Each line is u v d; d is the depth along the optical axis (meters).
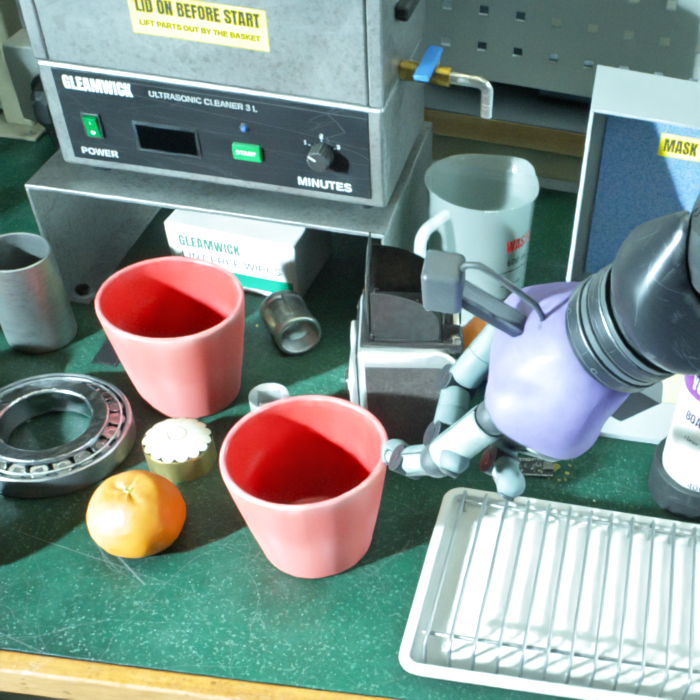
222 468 0.585
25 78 0.881
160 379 0.688
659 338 0.391
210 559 0.650
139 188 0.740
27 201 0.895
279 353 0.805
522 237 0.817
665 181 0.853
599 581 0.691
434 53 0.713
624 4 0.929
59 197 0.769
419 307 0.651
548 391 0.435
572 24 0.945
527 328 0.438
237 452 0.614
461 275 0.406
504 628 0.616
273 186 0.743
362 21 0.645
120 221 0.883
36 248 0.738
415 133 0.831
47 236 0.760
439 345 0.675
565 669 0.635
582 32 0.951
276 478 0.664
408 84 0.768
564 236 1.004
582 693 0.609
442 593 0.660
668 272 0.373
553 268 0.960
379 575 0.665
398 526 0.698
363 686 0.603
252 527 0.610
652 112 0.759
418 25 0.771
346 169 0.730
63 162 0.749
